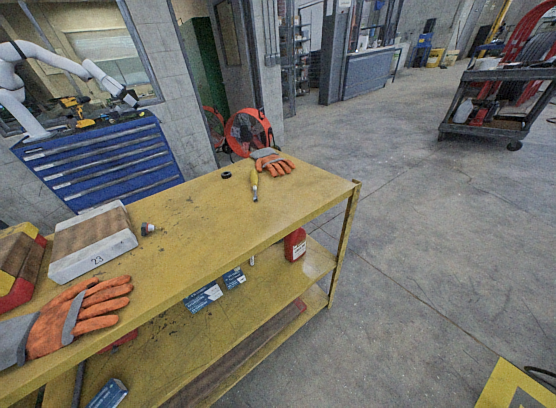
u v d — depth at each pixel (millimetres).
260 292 831
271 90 2769
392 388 930
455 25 7202
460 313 1136
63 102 1427
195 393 874
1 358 327
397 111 4125
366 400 910
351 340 1097
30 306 425
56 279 445
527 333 1029
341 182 652
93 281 435
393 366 991
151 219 618
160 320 789
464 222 1645
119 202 645
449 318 1123
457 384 915
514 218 1615
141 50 1860
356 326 1147
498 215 1659
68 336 345
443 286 1264
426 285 1281
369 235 1658
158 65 1963
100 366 689
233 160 3181
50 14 4413
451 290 1239
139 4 1697
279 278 871
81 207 1728
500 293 1192
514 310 1116
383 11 8678
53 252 492
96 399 584
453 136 2910
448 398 884
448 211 1762
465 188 1976
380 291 1287
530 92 3505
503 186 1932
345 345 1083
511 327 1057
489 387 895
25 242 505
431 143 2820
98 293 396
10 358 328
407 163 2476
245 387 996
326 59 4668
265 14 2267
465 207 1775
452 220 1677
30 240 523
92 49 4980
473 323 1091
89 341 354
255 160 865
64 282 458
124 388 620
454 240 1521
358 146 3031
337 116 4352
